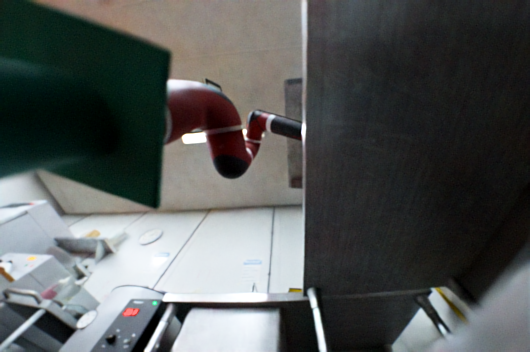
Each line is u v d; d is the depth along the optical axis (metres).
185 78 1.854
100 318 0.683
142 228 2.295
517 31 0.257
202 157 2.304
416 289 0.629
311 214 0.451
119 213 2.746
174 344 0.568
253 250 1.798
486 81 0.298
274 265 1.595
